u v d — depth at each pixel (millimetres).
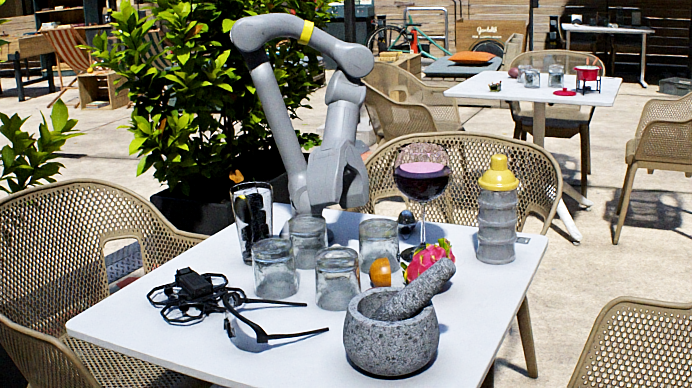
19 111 7882
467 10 9256
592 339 1301
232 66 2855
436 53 9592
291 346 1006
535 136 3349
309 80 3532
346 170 1270
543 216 1793
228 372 940
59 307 1630
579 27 7547
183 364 963
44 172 2027
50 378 1326
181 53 2412
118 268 3060
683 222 3369
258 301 1110
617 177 4183
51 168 2047
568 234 3304
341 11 9292
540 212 1819
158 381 1487
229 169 3002
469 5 9247
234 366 956
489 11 9163
